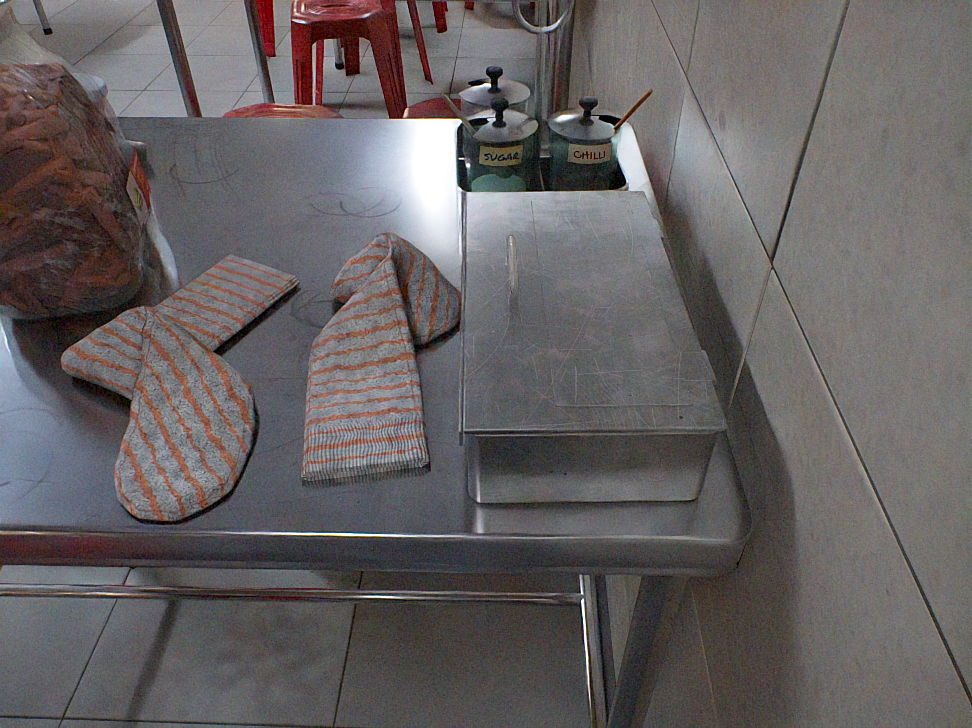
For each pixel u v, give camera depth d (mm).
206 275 627
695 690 610
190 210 725
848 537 345
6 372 548
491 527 442
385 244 579
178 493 452
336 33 2176
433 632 1201
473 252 544
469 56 3212
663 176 779
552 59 2076
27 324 591
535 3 3399
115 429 504
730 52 547
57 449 490
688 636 637
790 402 419
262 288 612
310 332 582
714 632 559
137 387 497
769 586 446
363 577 1278
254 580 1274
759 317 473
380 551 446
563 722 1094
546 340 468
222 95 2891
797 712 400
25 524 445
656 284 513
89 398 527
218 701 1118
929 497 280
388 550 445
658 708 751
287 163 801
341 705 1113
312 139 846
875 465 321
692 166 655
